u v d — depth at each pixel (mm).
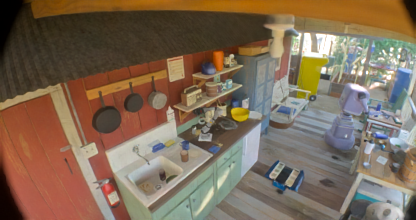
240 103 3105
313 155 3293
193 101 2201
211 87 2357
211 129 2468
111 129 1642
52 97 1246
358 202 1700
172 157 1960
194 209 1936
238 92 3053
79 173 1532
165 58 1813
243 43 2804
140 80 1779
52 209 1391
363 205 1651
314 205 2367
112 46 1554
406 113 3314
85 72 1313
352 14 157
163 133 2124
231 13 3131
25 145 1161
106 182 1689
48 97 1225
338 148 3410
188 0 271
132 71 1711
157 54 1781
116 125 1669
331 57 7016
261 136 3890
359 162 1993
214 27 2596
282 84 4276
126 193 1741
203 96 2456
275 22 655
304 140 3719
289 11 192
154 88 1908
